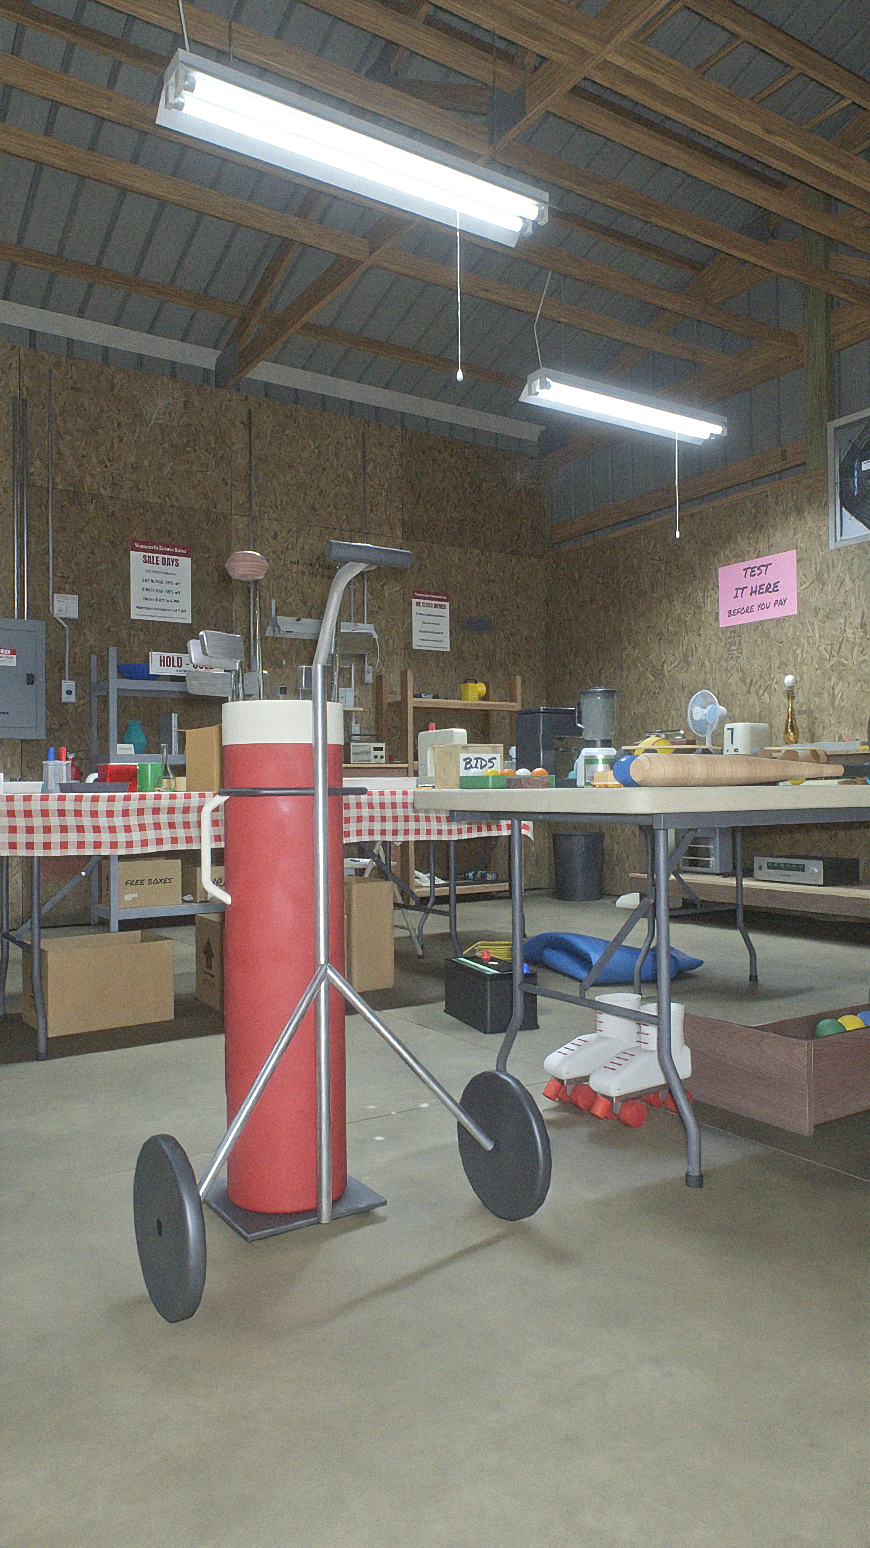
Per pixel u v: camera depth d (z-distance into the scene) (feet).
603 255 20.586
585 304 21.840
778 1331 4.595
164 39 14.912
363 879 13.389
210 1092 8.355
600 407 16.616
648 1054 7.522
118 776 10.341
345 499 22.132
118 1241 5.596
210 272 19.146
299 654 21.470
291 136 9.714
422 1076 5.700
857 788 6.825
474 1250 5.437
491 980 10.254
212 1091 8.382
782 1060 7.316
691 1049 8.036
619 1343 4.511
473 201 10.951
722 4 11.457
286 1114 5.669
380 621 22.547
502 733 24.299
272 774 5.694
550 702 24.881
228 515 20.675
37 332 19.179
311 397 22.247
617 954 12.686
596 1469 3.679
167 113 9.335
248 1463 3.734
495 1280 5.102
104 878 18.774
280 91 9.357
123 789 9.801
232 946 5.804
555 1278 5.116
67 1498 3.559
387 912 12.667
